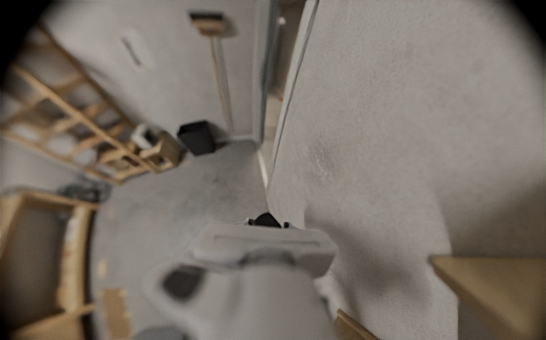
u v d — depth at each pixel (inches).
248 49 19.27
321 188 10.53
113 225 25.23
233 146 60.65
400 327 2.90
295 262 3.86
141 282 23.83
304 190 14.26
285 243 4.98
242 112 45.75
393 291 3.96
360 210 6.47
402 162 3.34
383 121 3.50
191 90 25.65
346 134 5.99
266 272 2.04
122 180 32.95
